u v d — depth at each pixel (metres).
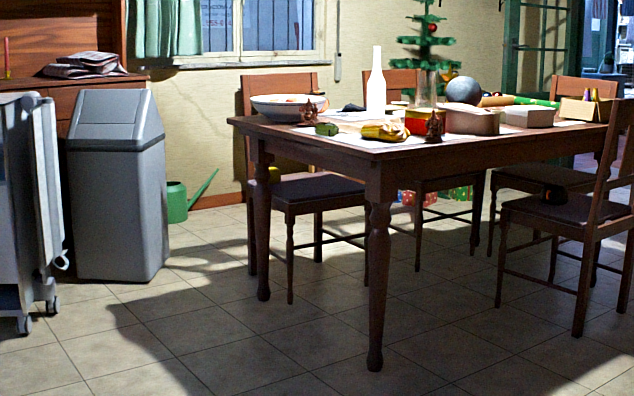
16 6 3.205
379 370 2.183
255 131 2.471
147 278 2.897
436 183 3.046
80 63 3.054
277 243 3.495
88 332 2.420
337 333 2.465
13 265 2.275
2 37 3.200
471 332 2.470
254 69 4.136
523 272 3.091
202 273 3.053
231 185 4.221
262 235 2.669
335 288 2.898
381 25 4.636
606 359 2.232
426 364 2.230
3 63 3.233
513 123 2.475
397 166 2.012
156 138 2.943
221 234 3.634
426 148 1.993
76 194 2.811
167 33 3.551
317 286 2.919
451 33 5.045
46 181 2.356
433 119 2.066
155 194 2.968
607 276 3.028
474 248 3.309
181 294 2.805
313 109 2.338
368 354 2.181
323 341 2.400
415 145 2.005
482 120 2.212
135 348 2.311
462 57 5.167
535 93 4.743
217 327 2.499
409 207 4.222
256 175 2.611
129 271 2.887
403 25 4.752
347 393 2.047
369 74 3.226
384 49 4.698
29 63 3.312
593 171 5.372
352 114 2.693
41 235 2.286
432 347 2.353
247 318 2.584
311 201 2.665
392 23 4.689
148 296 2.774
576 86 3.217
